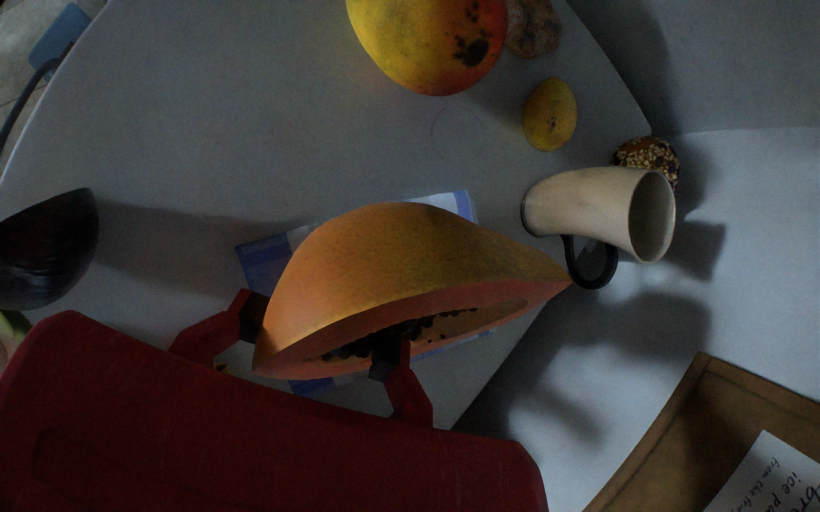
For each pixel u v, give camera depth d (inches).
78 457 2.09
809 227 8.41
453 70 8.11
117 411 2.61
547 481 12.43
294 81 9.67
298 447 3.39
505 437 15.69
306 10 9.13
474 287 4.98
